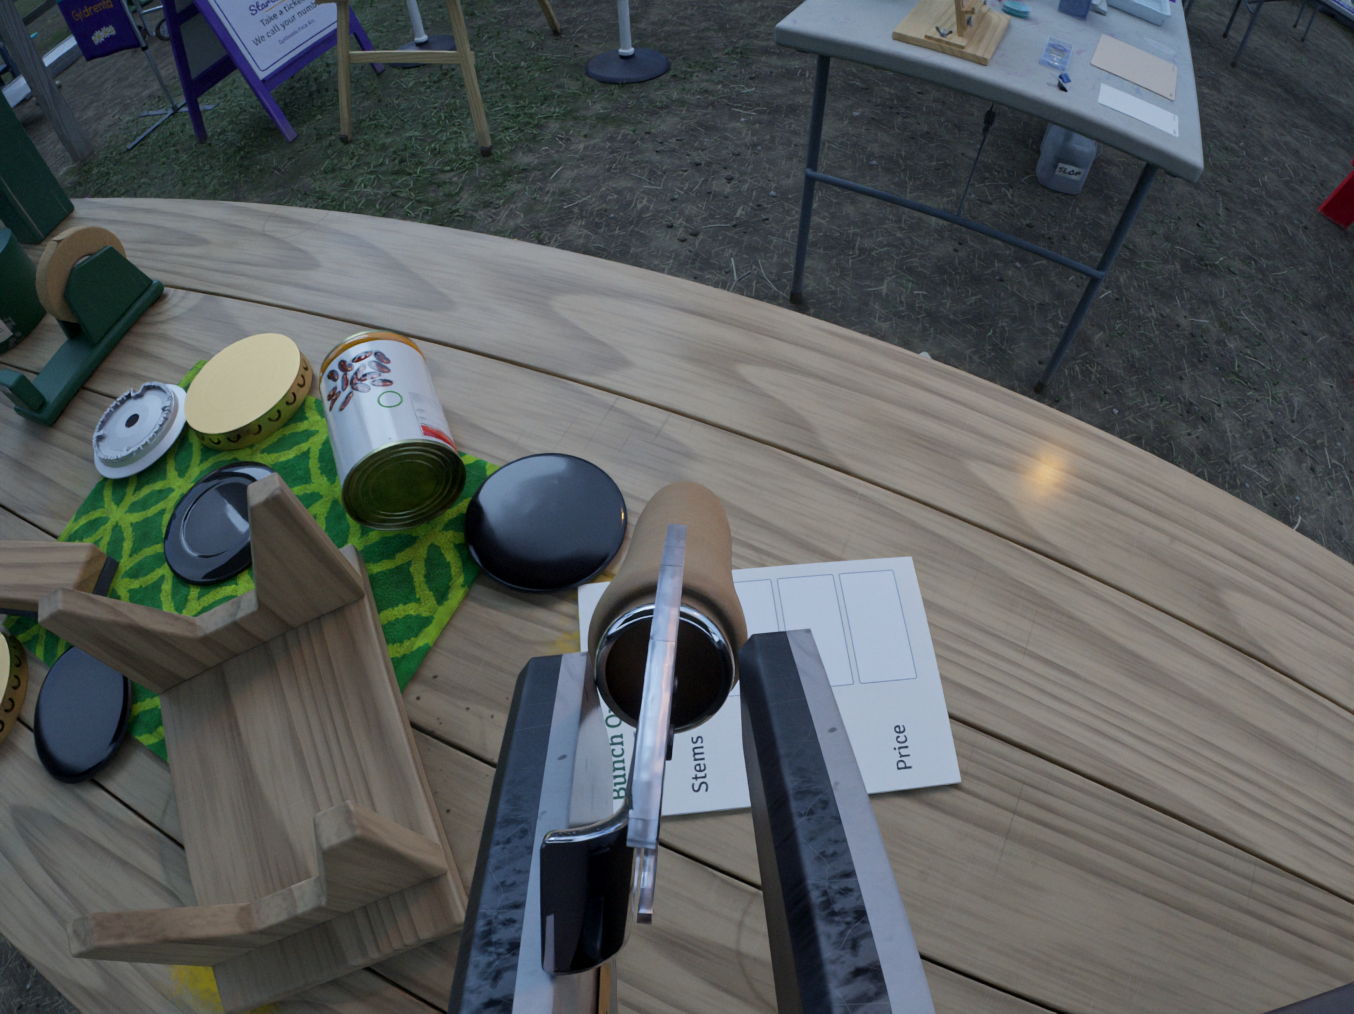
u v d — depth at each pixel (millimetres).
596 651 94
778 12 2320
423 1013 364
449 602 433
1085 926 371
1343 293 1811
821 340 501
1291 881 372
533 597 438
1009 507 454
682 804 393
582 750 79
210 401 472
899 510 453
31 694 427
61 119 2045
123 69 2706
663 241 1780
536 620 433
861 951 53
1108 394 1605
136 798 402
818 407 480
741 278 1726
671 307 513
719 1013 363
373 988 368
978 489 458
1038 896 377
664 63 2107
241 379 477
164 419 467
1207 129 2131
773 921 74
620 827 51
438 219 1852
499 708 416
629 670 96
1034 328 1674
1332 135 2295
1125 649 421
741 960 371
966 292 1713
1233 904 370
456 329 513
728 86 2076
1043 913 374
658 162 1911
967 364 1628
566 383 491
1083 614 429
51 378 507
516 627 432
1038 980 363
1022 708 411
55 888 384
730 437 472
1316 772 393
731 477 462
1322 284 1817
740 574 435
